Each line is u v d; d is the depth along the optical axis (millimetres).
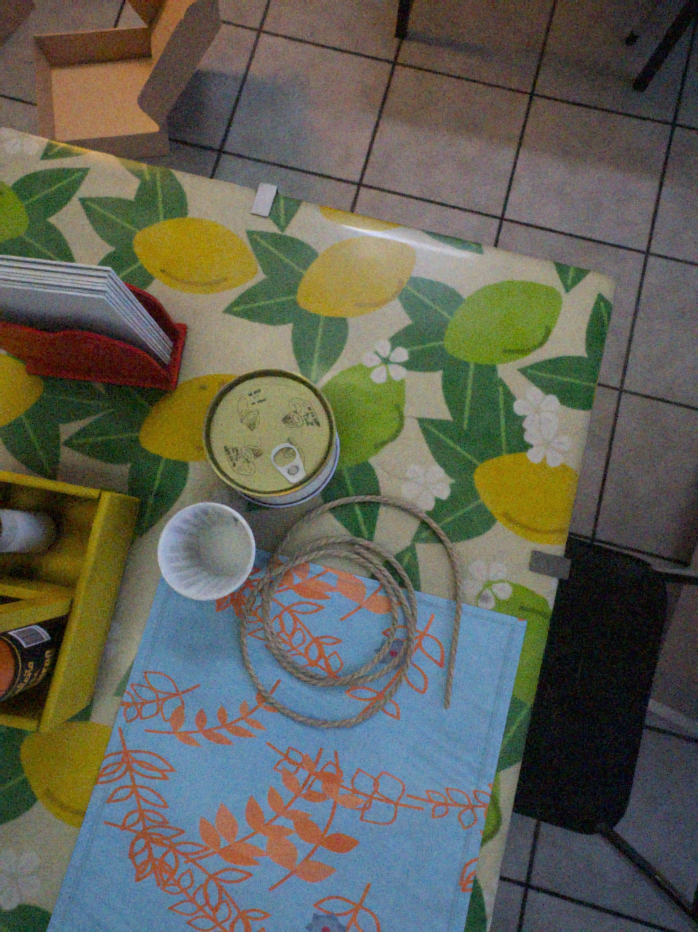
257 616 406
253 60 1350
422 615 406
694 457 1188
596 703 674
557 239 1272
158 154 1300
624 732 670
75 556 408
